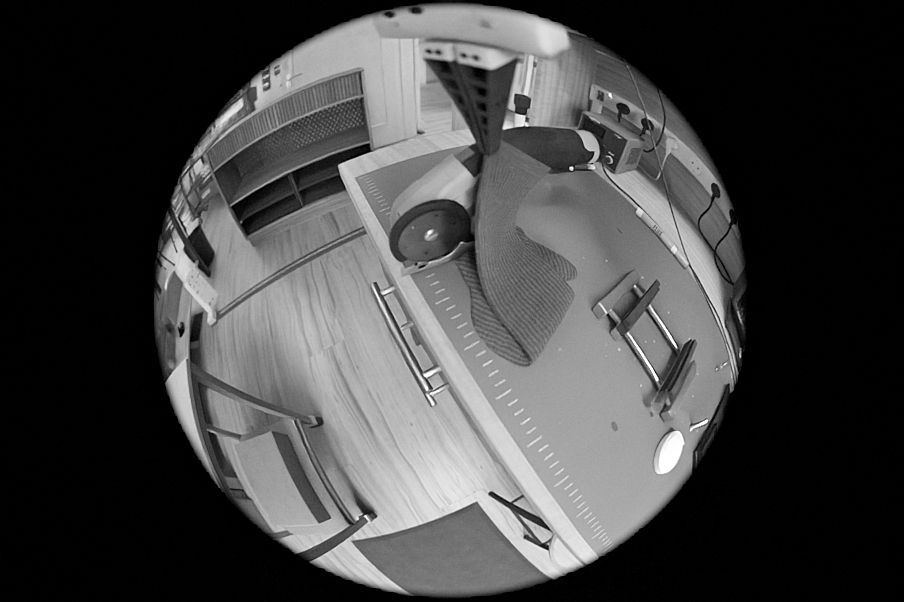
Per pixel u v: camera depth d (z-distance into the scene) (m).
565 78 0.375
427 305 0.247
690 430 0.154
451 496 0.739
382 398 0.935
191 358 0.907
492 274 0.225
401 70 1.339
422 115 2.362
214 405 0.799
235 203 1.022
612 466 0.159
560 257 0.259
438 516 0.689
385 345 1.046
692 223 0.366
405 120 1.810
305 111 0.835
